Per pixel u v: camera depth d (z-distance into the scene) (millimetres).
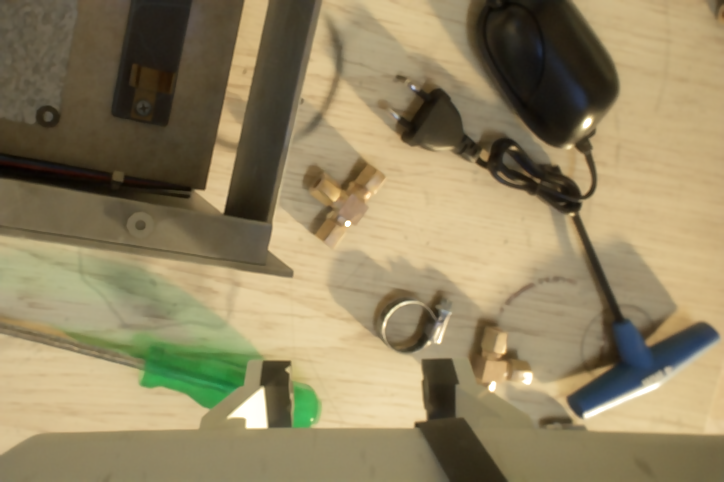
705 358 494
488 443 194
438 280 436
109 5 290
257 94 297
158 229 218
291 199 403
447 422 203
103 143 298
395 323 433
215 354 407
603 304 468
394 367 438
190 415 409
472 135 425
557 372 468
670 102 455
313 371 425
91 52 291
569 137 414
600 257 462
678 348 464
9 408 383
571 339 466
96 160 299
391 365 437
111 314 388
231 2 302
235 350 410
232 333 408
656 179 462
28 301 376
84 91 293
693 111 460
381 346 433
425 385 242
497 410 219
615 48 439
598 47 397
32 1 283
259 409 239
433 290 436
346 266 419
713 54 457
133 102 292
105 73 294
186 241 221
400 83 409
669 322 483
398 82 408
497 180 421
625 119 449
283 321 414
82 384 390
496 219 439
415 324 437
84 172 290
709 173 471
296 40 261
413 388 444
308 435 202
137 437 207
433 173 423
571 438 195
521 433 198
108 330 389
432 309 438
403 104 411
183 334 400
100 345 389
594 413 456
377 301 428
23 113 289
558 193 429
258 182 275
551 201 429
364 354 431
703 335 467
